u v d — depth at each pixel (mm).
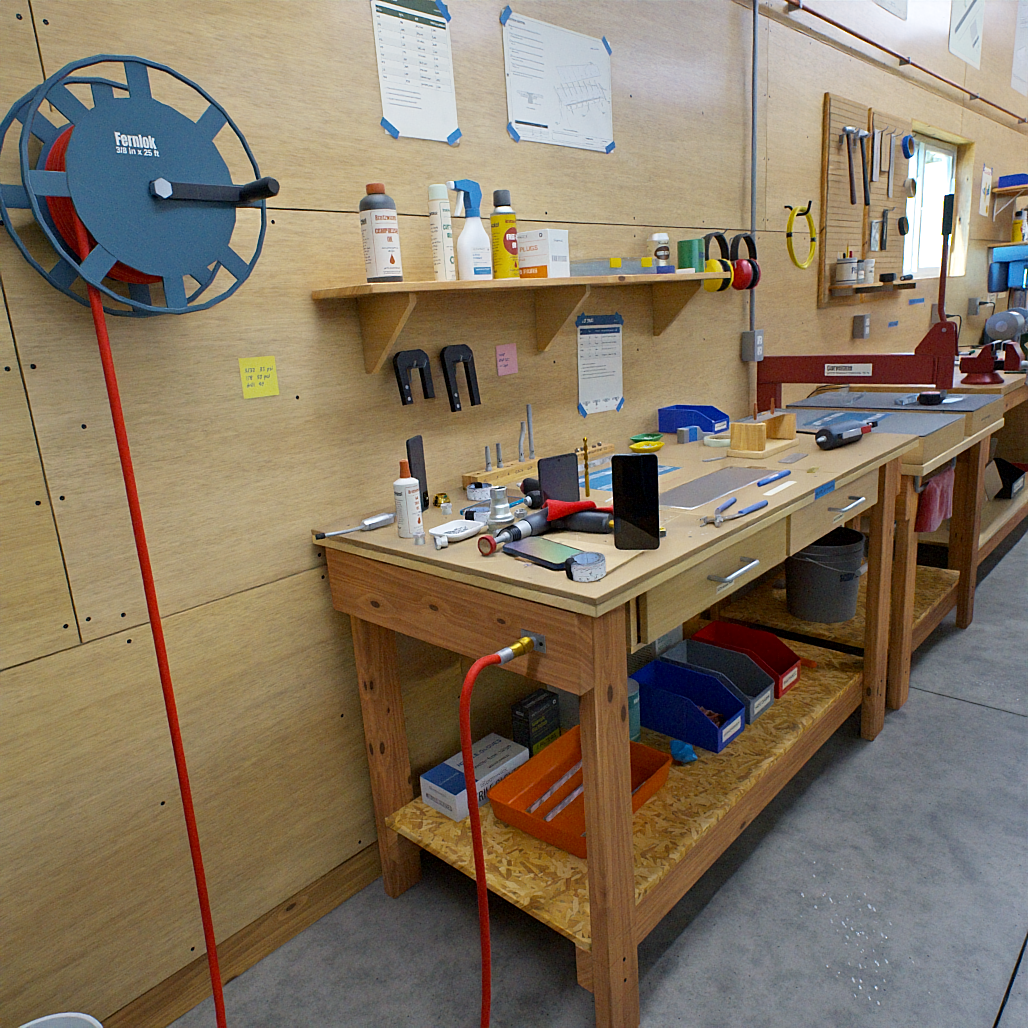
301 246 1558
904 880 1789
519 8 1909
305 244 1564
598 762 1273
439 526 1517
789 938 1651
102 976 1442
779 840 1945
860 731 2357
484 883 1236
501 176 1931
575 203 2145
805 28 2993
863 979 1544
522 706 1968
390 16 1643
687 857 1624
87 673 1357
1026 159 5687
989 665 2743
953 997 1494
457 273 1864
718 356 2815
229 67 1413
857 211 3513
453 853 1648
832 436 2029
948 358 2539
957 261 4942
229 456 1499
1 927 1308
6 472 1233
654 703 2037
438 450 1887
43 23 1200
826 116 3190
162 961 1524
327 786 1763
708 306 2722
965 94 4490
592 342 2270
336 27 1558
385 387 1749
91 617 1352
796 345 3276
